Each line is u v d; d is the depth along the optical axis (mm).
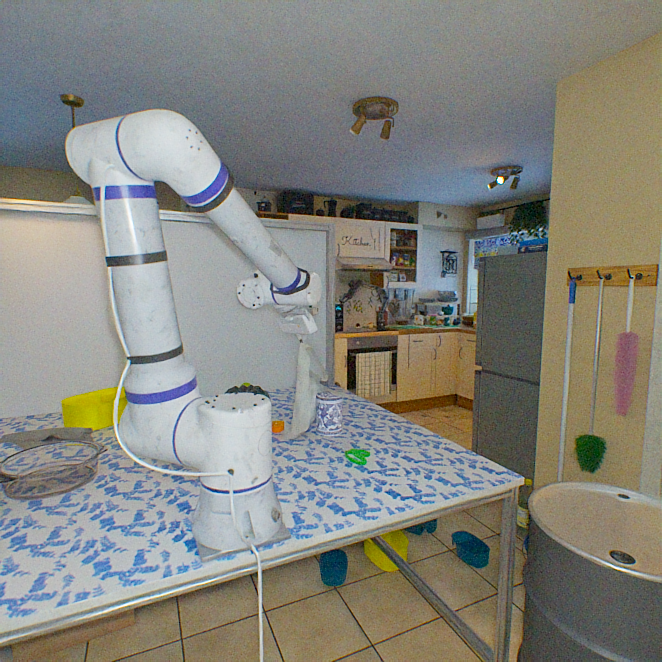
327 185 3954
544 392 2078
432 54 1718
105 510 1007
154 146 724
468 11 1447
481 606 1771
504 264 2585
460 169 3398
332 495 1086
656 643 919
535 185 3916
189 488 1120
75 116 2354
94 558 828
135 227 816
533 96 2091
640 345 1664
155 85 1990
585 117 1828
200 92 2062
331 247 2240
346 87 2007
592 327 1841
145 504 1036
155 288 860
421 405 4600
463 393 4612
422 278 5120
